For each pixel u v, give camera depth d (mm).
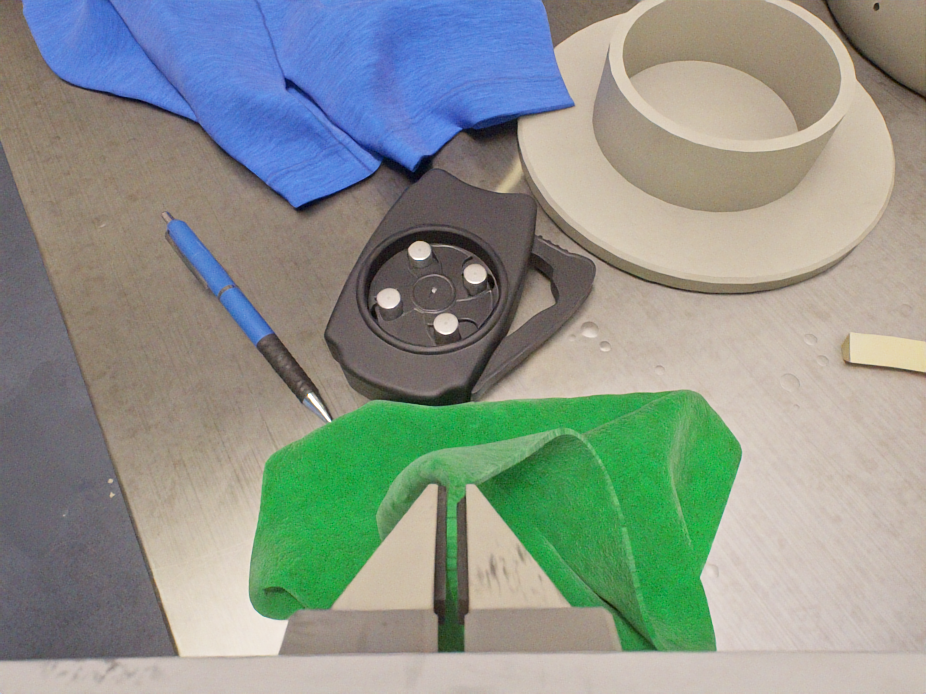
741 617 228
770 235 290
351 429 241
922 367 267
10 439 1154
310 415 263
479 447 175
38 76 356
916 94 347
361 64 308
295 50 327
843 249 287
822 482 250
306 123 306
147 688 73
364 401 266
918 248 301
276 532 233
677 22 322
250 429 260
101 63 353
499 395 267
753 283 281
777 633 225
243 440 258
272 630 226
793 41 310
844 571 235
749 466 253
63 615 1020
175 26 313
